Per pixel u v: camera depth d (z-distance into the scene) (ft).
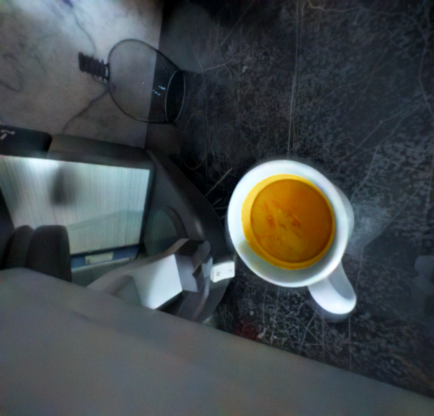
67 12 0.855
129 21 0.972
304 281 0.242
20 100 0.963
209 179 0.696
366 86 0.298
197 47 0.729
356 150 0.312
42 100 1.004
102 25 0.934
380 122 0.285
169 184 0.716
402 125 0.266
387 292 0.287
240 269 0.571
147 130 1.373
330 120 0.344
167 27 0.973
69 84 1.015
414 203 0.259
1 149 1.051
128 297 0.172
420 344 0.260
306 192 0.277
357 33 0.305
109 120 1.224
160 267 0.215
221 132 0.622
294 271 0.278
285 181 0.306
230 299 0.619
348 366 0.336
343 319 0.339
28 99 0.975
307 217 0.278
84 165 0.662
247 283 0.547
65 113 1.088
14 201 0.619
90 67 0.692
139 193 0.858
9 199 0.608
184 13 0.808
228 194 0.605
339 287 0.248
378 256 0.294
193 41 0.753
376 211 0.294
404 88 0.262
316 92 0.362
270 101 0.453
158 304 0.220
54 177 0.636
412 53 0.255
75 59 0.965
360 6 0.300
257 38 0.478
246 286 0.551
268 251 0.342
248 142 0.520
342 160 0.330
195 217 0.561
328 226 0.253
